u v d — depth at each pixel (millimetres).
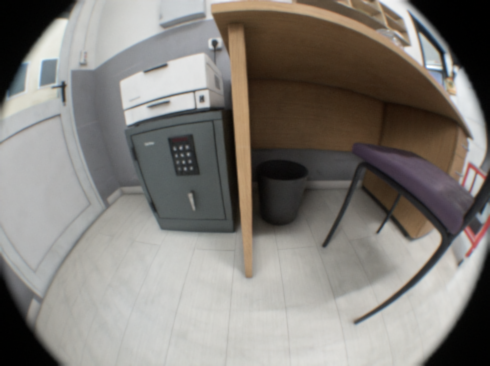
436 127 237
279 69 437
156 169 560
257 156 940
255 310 398
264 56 308
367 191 924
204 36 538
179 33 510
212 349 275
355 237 610
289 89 644
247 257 431
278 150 911
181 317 367
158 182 592
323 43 177
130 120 449
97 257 531
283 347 270
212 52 602
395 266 395
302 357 225
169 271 534
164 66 347
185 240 692
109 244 627
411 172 174
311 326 315
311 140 784
